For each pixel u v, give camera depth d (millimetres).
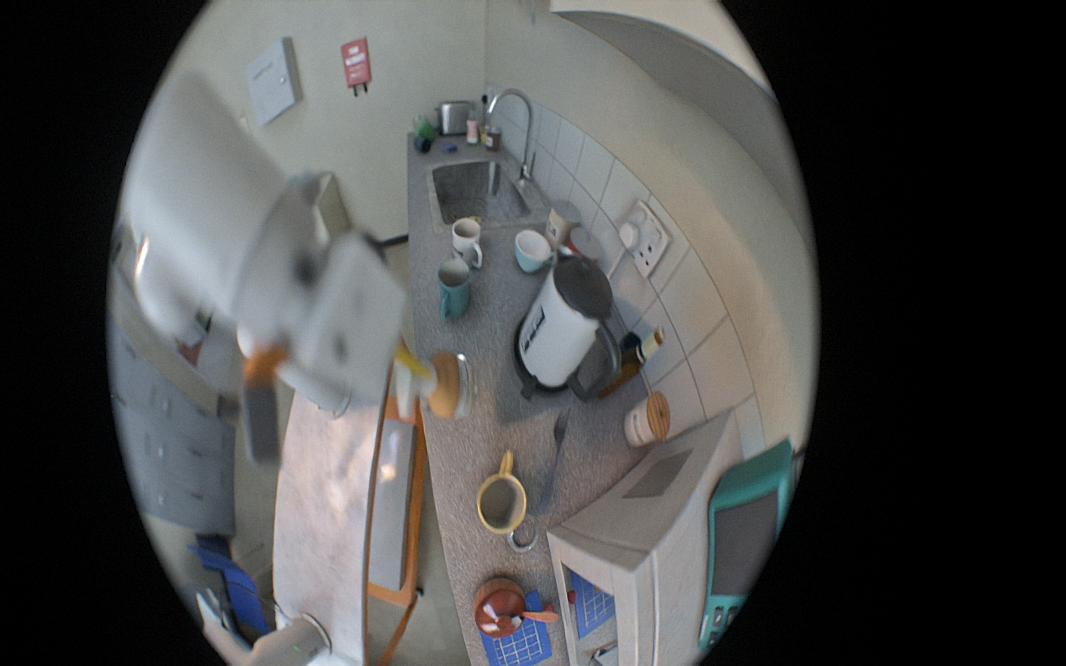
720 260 175
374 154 1366
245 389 63
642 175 343
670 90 161
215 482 579
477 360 480
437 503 340
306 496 337
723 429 116
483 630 167
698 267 238
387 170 1497
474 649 179
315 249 96
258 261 59
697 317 255
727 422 116
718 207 153
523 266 580
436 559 871
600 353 480
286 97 678
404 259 1937
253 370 72
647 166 318
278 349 88
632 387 429
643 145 307
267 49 353
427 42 864
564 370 370
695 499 90
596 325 285
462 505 338
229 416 61
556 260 330
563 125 584
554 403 428
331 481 367
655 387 398
